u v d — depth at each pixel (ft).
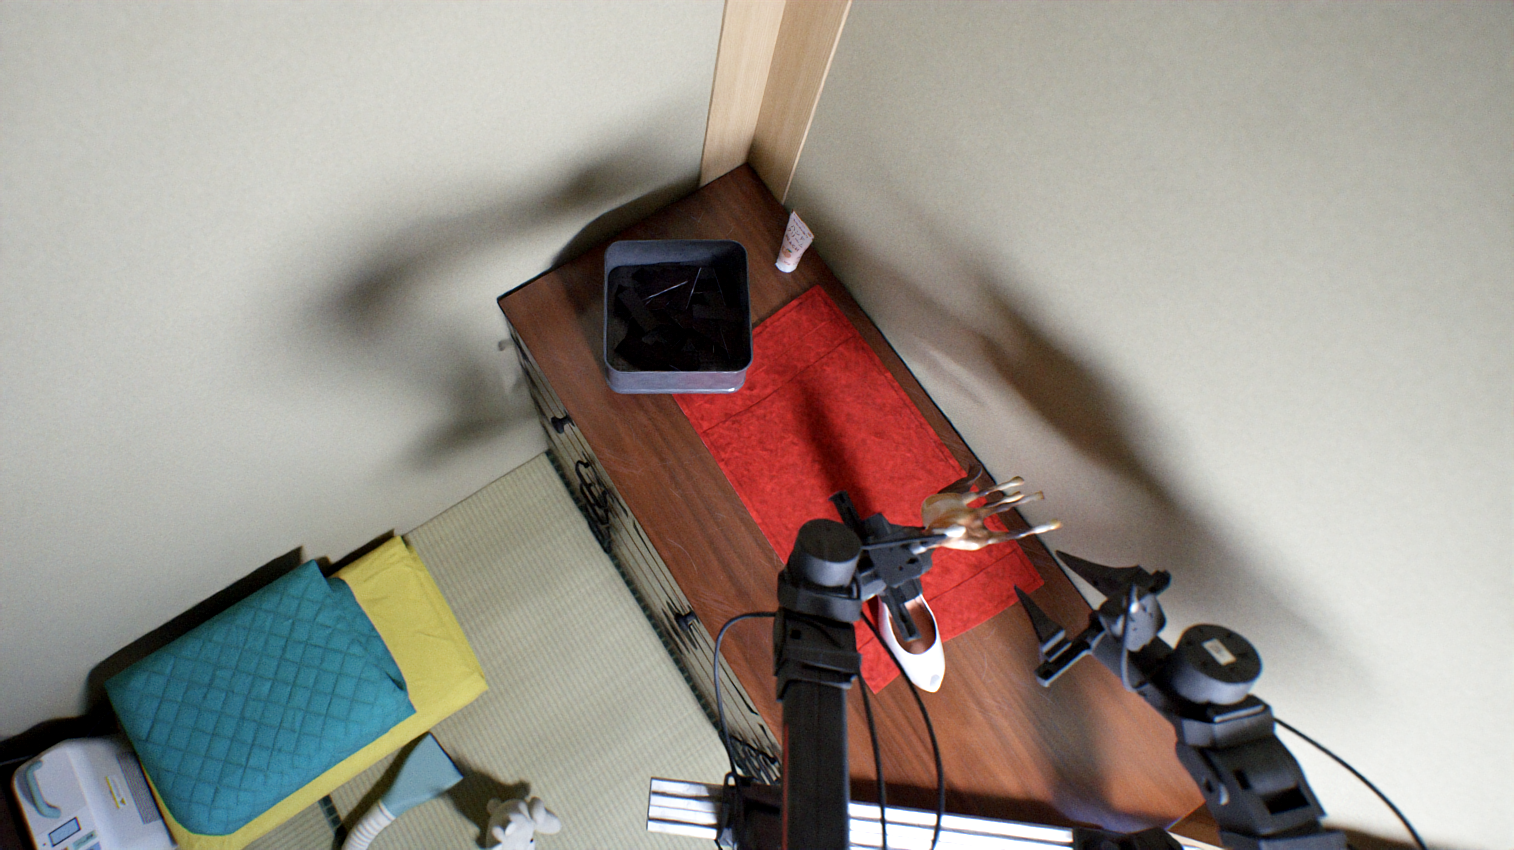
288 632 5.511
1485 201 1.783
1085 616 3.915
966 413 4.053
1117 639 2.723
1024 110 2.737
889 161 3.533
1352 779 3.050
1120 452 3.207
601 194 4.110
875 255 4.030
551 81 3.170
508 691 6.767
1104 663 2.886
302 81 2.520
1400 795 2.890
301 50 2.424
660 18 3.214
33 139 2.195
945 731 3.767
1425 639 2.472
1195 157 2.294
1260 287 2.328
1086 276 2.882
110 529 4.192
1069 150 2.661
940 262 3.592
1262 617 3.004
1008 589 3.938
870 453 4.134
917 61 3.060
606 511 5.253
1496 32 1.630
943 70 2.967
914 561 2.796
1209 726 2.537
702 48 3.538
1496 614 2.246
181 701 5.384
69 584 4.449
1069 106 2.571
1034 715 3.786
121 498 3.996
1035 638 3.886
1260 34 1.988
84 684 5.861
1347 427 2.324
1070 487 3.615
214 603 5.945
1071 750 3.743
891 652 2.754
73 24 2.004
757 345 4.303
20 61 2.009
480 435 6.088
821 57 3.533
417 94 2.835
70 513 3.854
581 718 6.706
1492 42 1.642
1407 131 1.835
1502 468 2.036
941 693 3.815
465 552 7.097
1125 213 2.598
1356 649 2.712
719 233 4.508
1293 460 2.535
